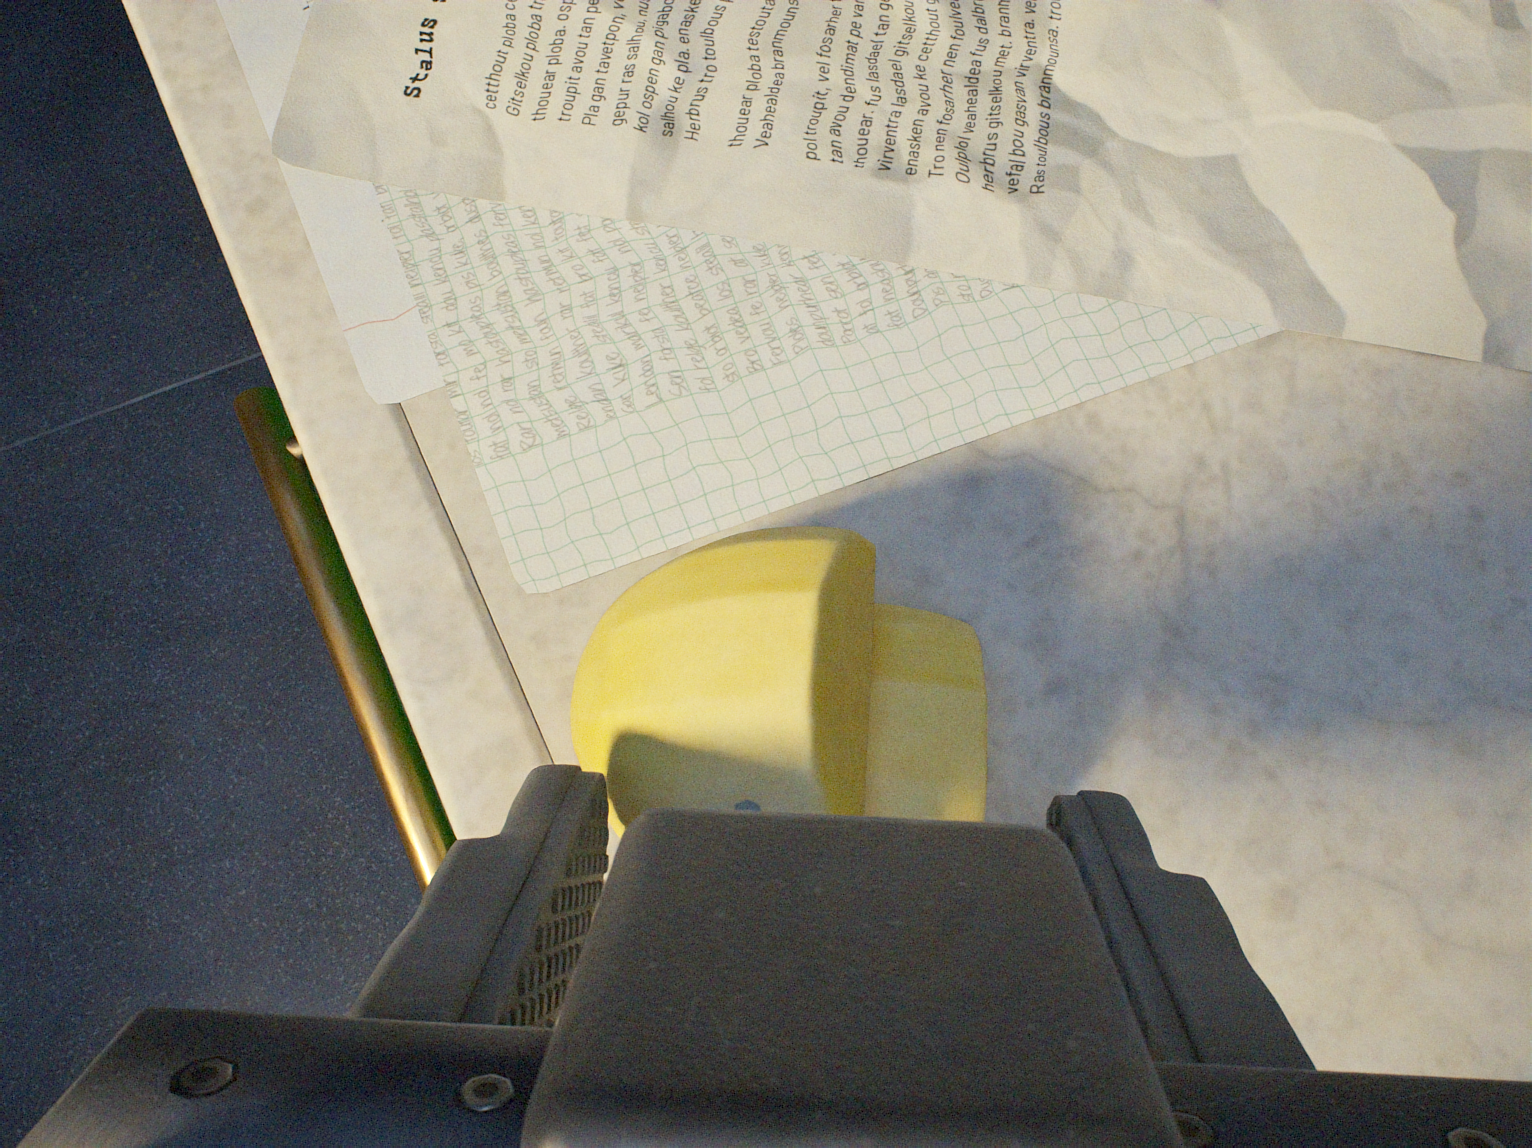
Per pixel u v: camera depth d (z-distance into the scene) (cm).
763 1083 6.2
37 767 106.9
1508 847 22.9
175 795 106.9
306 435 23.9
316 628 112.2
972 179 26.3
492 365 24.4
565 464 23.8
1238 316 25.7
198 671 110.3
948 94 26.9
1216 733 23.2
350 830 107.0
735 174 25.9
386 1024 10.1
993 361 25.1
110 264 121.9
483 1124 9.1
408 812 31.7
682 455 24.0
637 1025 6.6
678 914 7.7
